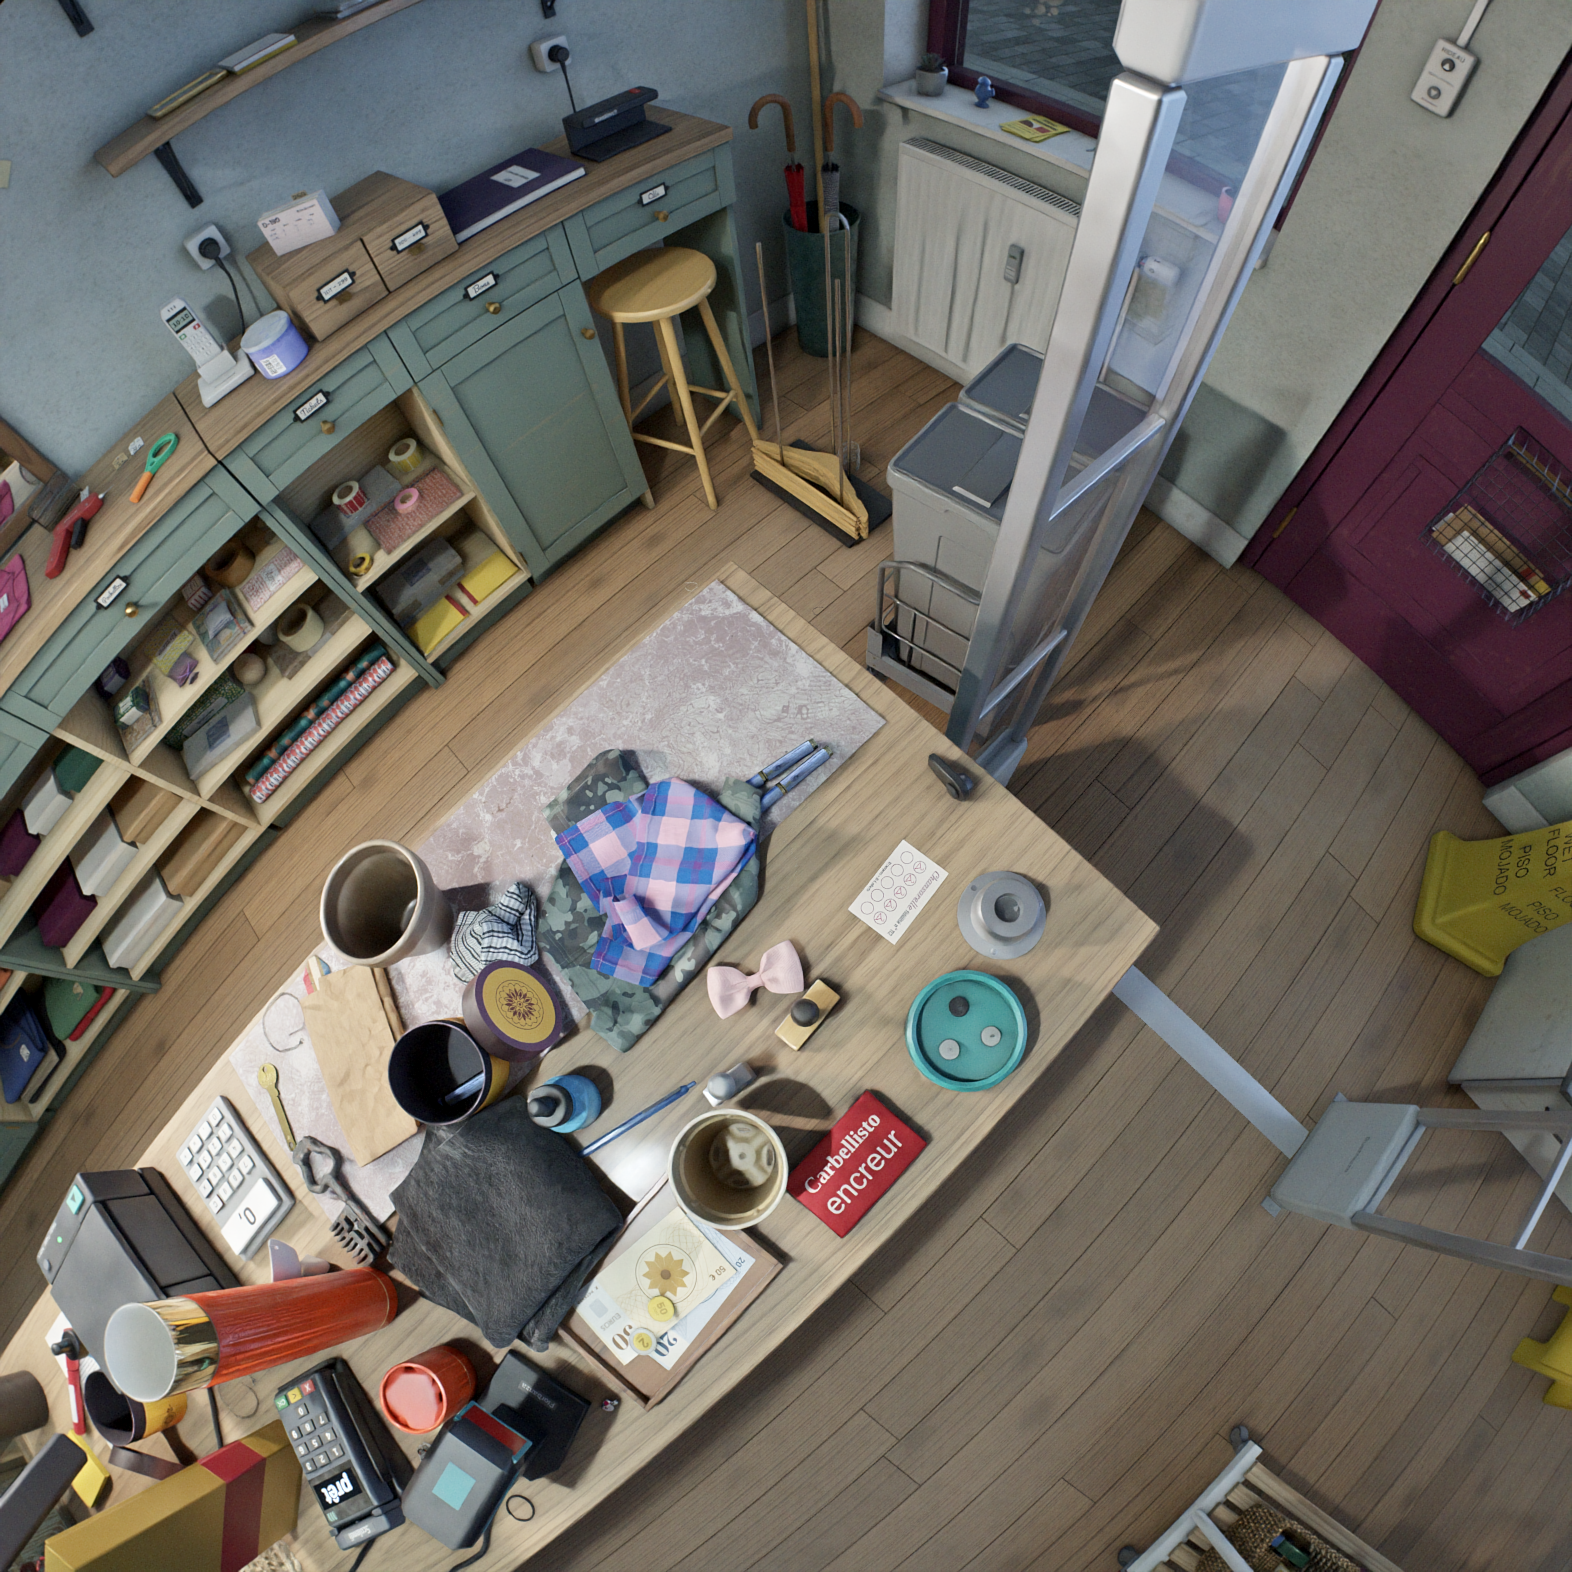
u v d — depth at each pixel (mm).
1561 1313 1284
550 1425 525
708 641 748
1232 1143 1457
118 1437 440
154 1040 1496
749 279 1887
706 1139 593
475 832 690
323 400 994
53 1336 515
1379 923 1591
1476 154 696
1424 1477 1191
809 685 732
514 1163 563
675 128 1117
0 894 1042
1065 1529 1216
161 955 1524
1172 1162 1449
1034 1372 1327
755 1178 603
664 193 1162
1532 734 1462
